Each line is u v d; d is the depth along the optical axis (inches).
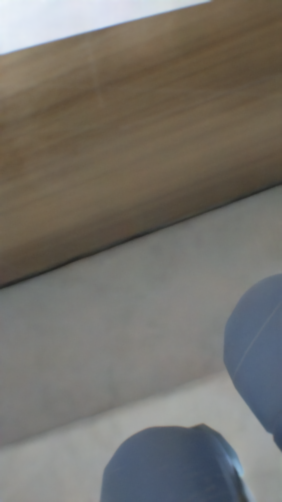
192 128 7.97
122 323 8.64
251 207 8.76
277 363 3.84
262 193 8.79
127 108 7.71
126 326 8.61
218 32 7.29
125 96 7.62
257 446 6.72
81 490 7.00
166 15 7.10
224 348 4.09
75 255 8.92
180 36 7.27
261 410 3.93
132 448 4.16
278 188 8.76
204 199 8.62
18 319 9.03
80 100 7.58
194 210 8.71
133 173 8.25
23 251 8.76
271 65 7.60
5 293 9.22
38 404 8.53
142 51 7.32
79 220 8.58
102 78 7.45
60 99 7.54
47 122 7.70
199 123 7.94
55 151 7.94
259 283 4.09
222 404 6.96
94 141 7.92
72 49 7.21
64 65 7.31
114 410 7.25
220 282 8.50
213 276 8.55
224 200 8.69
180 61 7.44
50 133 7.78
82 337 8.71
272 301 3.93
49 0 6.84
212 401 6.99
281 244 8.48
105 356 8.54
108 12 7.00
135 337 8.53
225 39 7.35
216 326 8.31
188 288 8.58
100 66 7.36
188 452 4.10
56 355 8.71
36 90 7.44
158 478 4.03
